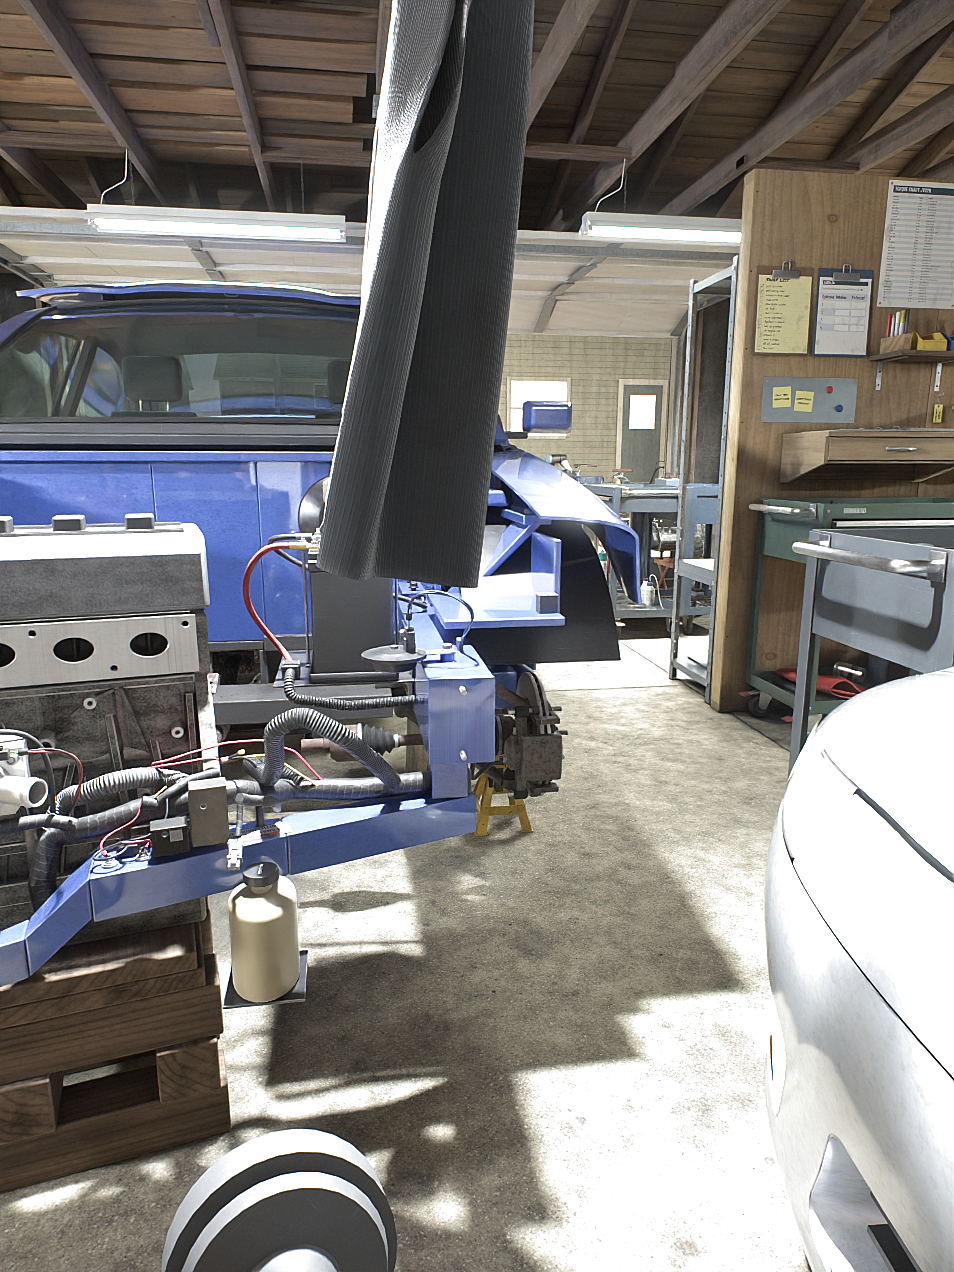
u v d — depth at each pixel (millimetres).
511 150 905
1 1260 1106
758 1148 1288
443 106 863
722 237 4285
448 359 954
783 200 3096
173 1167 1252
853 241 3172
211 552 2094
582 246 4884
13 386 6422
